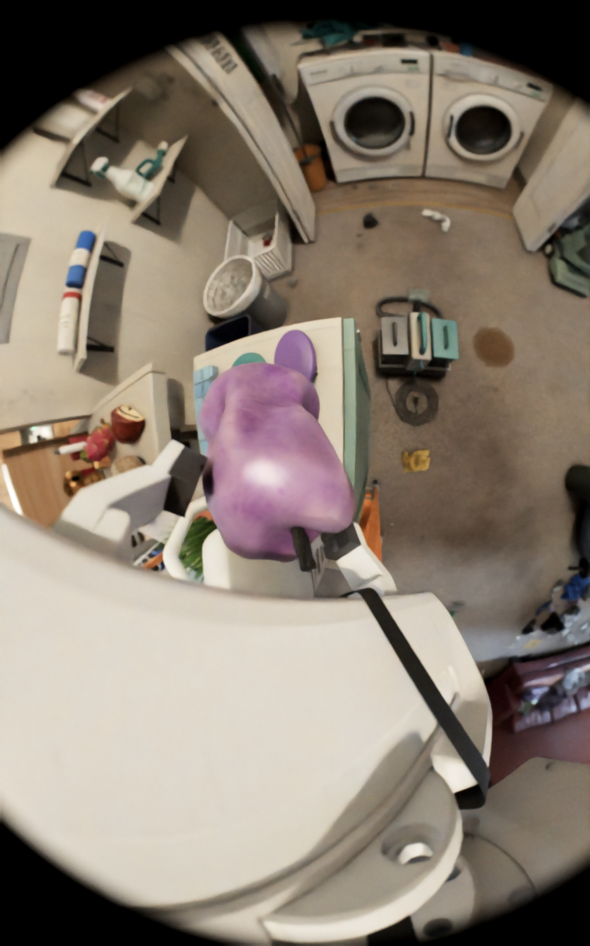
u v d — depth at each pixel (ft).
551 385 2.009
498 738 2.405
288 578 0.600
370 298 2.574
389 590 0.257
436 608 0.266
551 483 2.533
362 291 2.554
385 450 3.461
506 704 3.001
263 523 0.215
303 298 2.849
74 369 0.858
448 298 2.175
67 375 0.828
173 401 1.107
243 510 0.199
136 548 6.399
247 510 0.200
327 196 1.690
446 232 1.565
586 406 1.761
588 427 1.857
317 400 0.456
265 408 0.271
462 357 2.504
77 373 0.926
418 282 2.215
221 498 0.196
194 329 2.269
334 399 0.914
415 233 1.766
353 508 0.249
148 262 1.082
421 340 1.862
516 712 2.697
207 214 1.320
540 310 1.566
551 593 3.083
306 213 1.658
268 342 0.893
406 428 3.226
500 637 4.023
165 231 0.983
